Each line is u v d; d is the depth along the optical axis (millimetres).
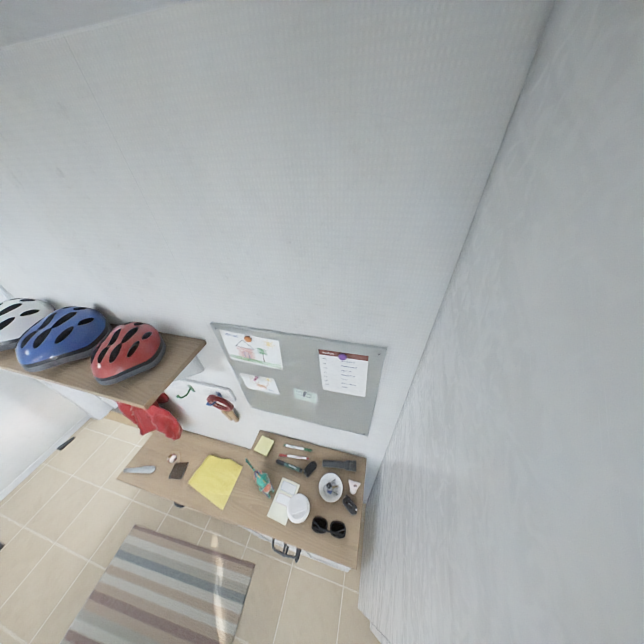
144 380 678
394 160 347
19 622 1294
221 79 339
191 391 1108
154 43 333
